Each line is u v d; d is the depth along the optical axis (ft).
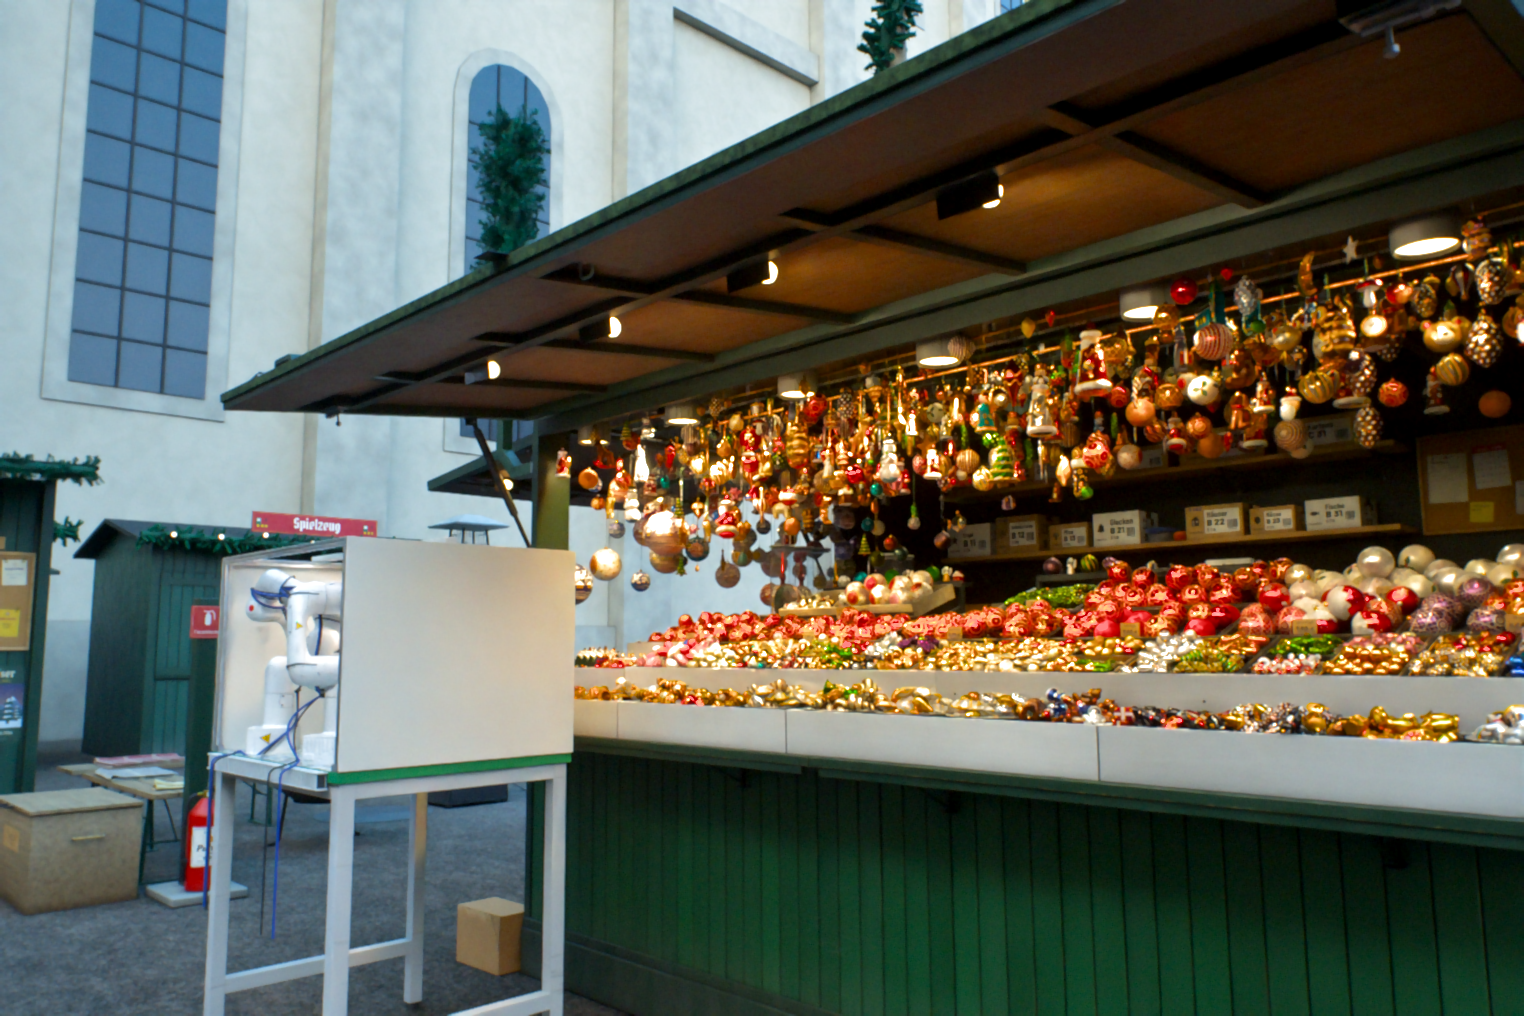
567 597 10.525
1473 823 5.616
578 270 7.383
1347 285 9.025
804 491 12.604
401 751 9.199
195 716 17.818
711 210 6.234
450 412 12.850
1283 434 8.749
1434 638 7.301
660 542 13.002
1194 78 5.213
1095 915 8.001
